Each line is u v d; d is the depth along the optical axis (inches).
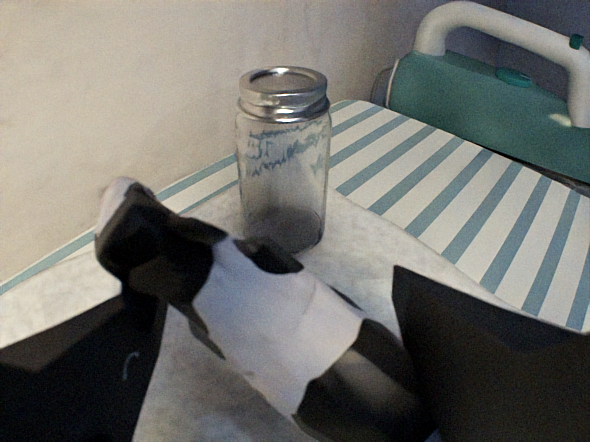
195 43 13.32
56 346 2.49
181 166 15.50
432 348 3.39
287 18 16.07
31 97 9.68
